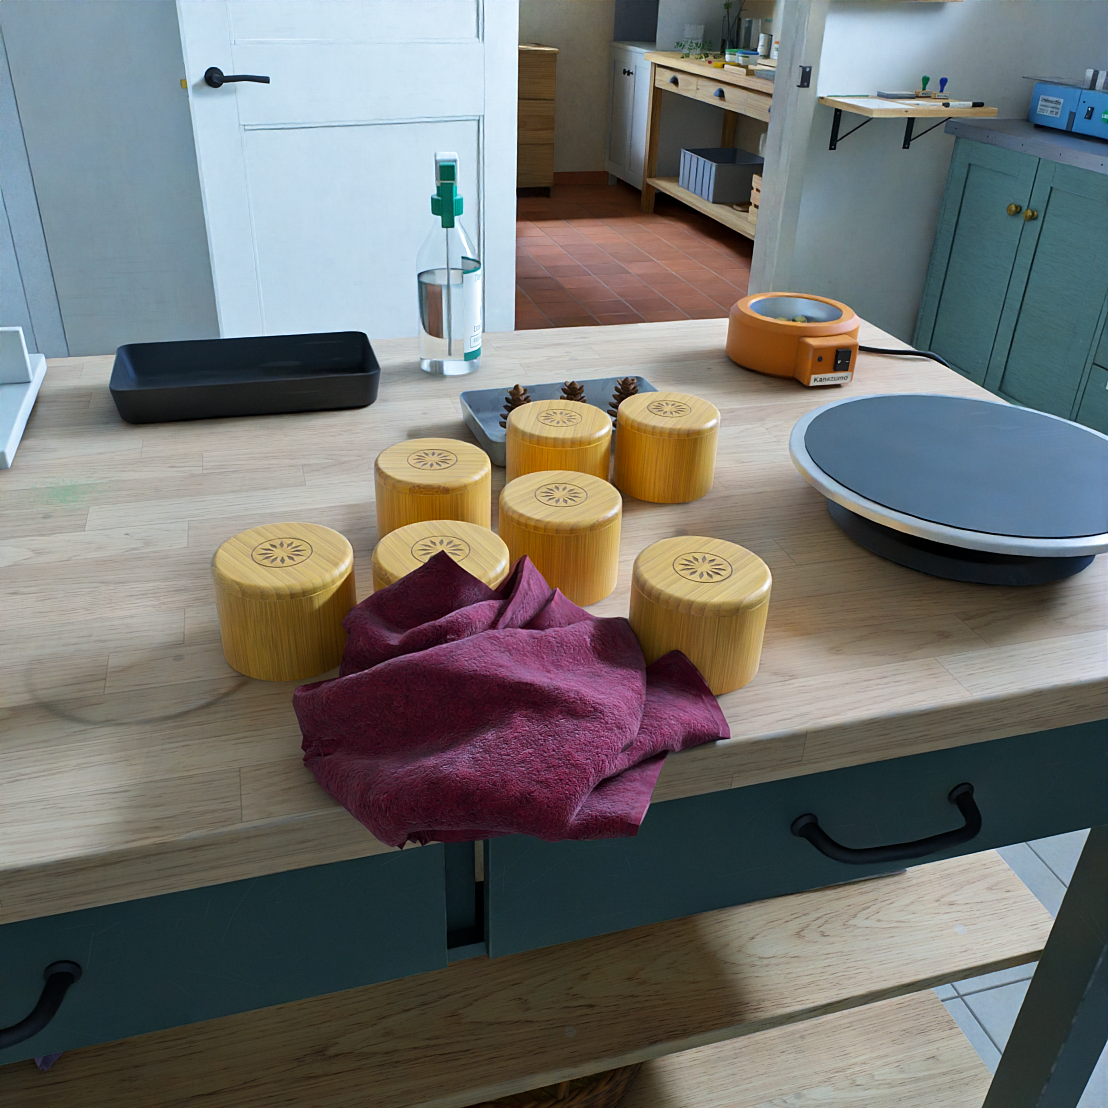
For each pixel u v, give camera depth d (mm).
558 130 6717
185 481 913
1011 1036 1108
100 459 946
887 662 708
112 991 626
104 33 2631
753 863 736
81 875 542
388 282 2988
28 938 588
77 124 2712
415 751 568
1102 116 2909
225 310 2778
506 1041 938
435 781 533
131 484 904
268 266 2795
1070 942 1004
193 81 2496
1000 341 3232
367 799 541
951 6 3207
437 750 560
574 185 6871
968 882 1118
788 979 1004
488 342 1265
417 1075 907
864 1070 1245
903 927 1063
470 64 2815
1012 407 961
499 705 569
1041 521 763
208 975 641
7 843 542
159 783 584
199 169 2615
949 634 740
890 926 1064
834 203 3419
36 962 598
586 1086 1076
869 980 1006
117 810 565
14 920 545
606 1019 960
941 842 714
